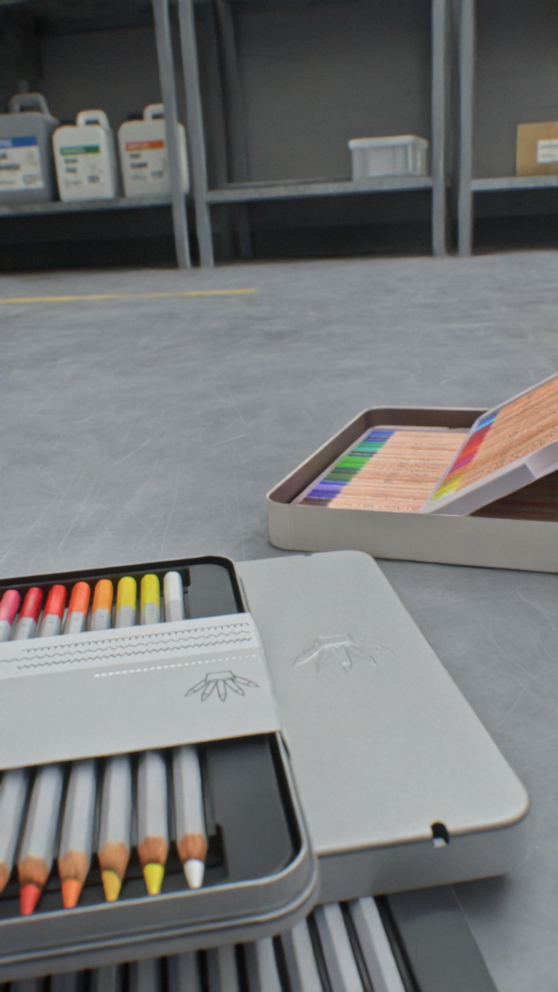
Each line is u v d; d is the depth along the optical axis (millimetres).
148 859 197
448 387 842
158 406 838
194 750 235
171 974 201
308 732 258
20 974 178
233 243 3378
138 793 225
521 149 2603
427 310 1433
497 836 217
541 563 418
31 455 690
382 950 202
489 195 3116
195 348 1184
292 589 355
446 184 2809
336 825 218
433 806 223
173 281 2396
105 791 222
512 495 500
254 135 3231
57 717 247
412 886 218
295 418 757
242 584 346
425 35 2995
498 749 245
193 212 3377
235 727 237
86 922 179
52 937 179
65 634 307
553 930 216
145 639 289
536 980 203
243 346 1175
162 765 231
